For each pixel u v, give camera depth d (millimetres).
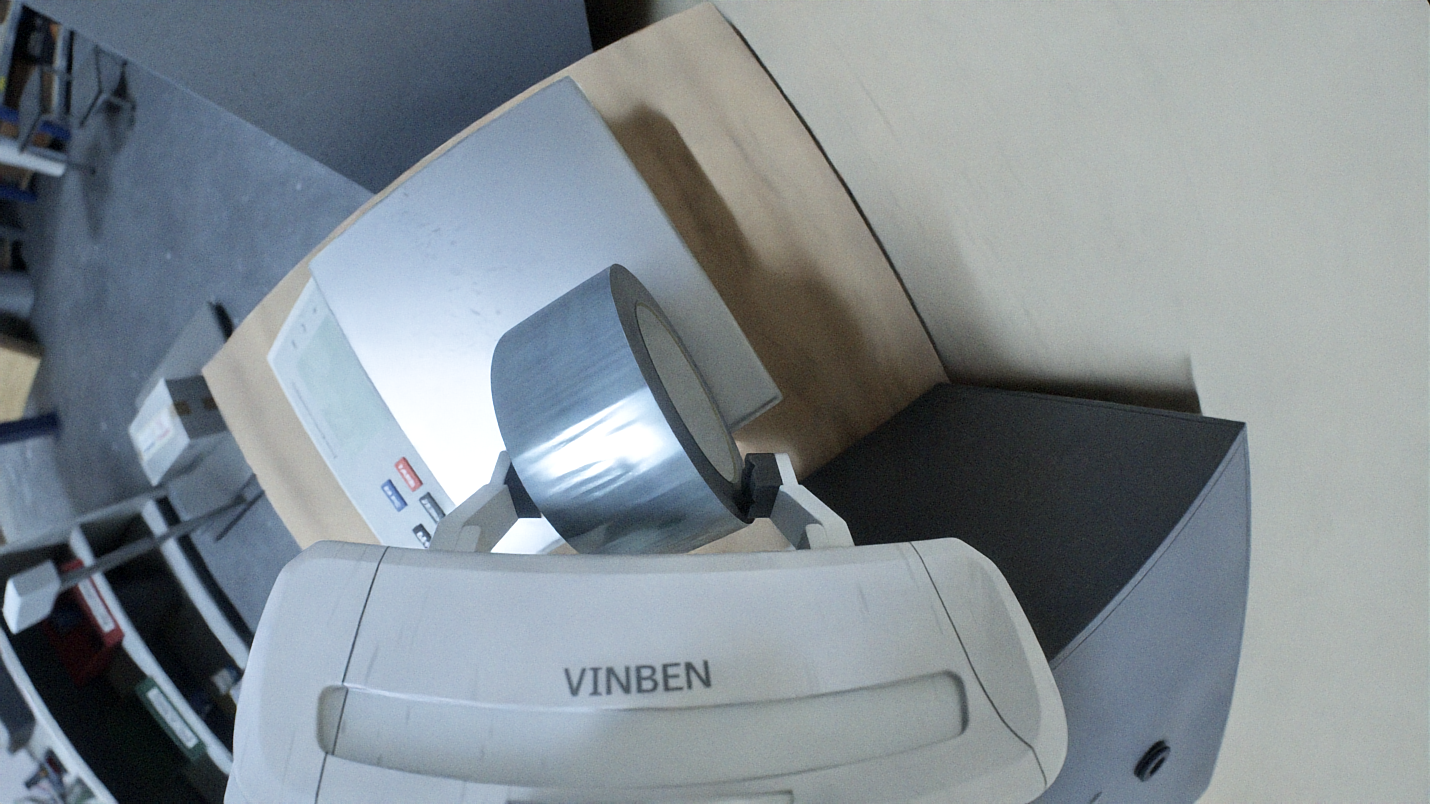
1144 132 141
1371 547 82
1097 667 130
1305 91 59
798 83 364
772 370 376
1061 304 259
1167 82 115
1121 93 140
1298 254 96
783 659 91
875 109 305
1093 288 226
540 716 78
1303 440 121
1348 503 97
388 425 272
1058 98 173
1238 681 196
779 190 359
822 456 390
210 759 758
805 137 356
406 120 351
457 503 255
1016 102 198
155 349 1017
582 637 90
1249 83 80
